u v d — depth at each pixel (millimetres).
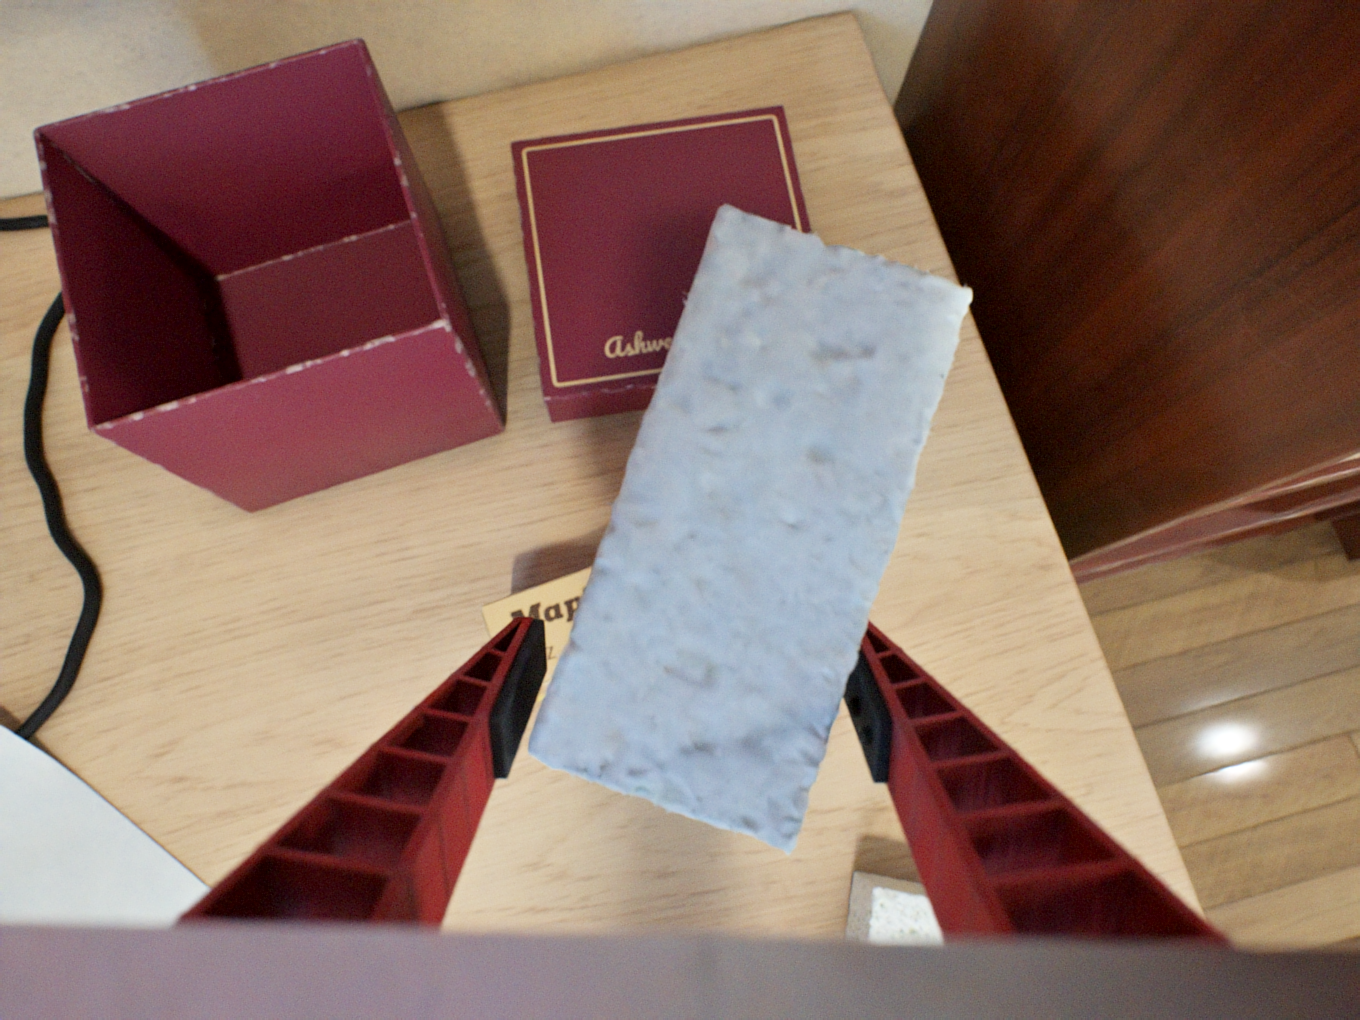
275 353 432
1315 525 1335
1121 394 419
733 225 117
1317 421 311
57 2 368
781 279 116
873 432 114
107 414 310
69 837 379
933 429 424
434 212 421
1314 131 284
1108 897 77
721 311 116
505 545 411
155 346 368
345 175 404
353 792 93
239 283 442
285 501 414
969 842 80
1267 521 823
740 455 114
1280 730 1261
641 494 114
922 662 397
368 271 443
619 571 113
